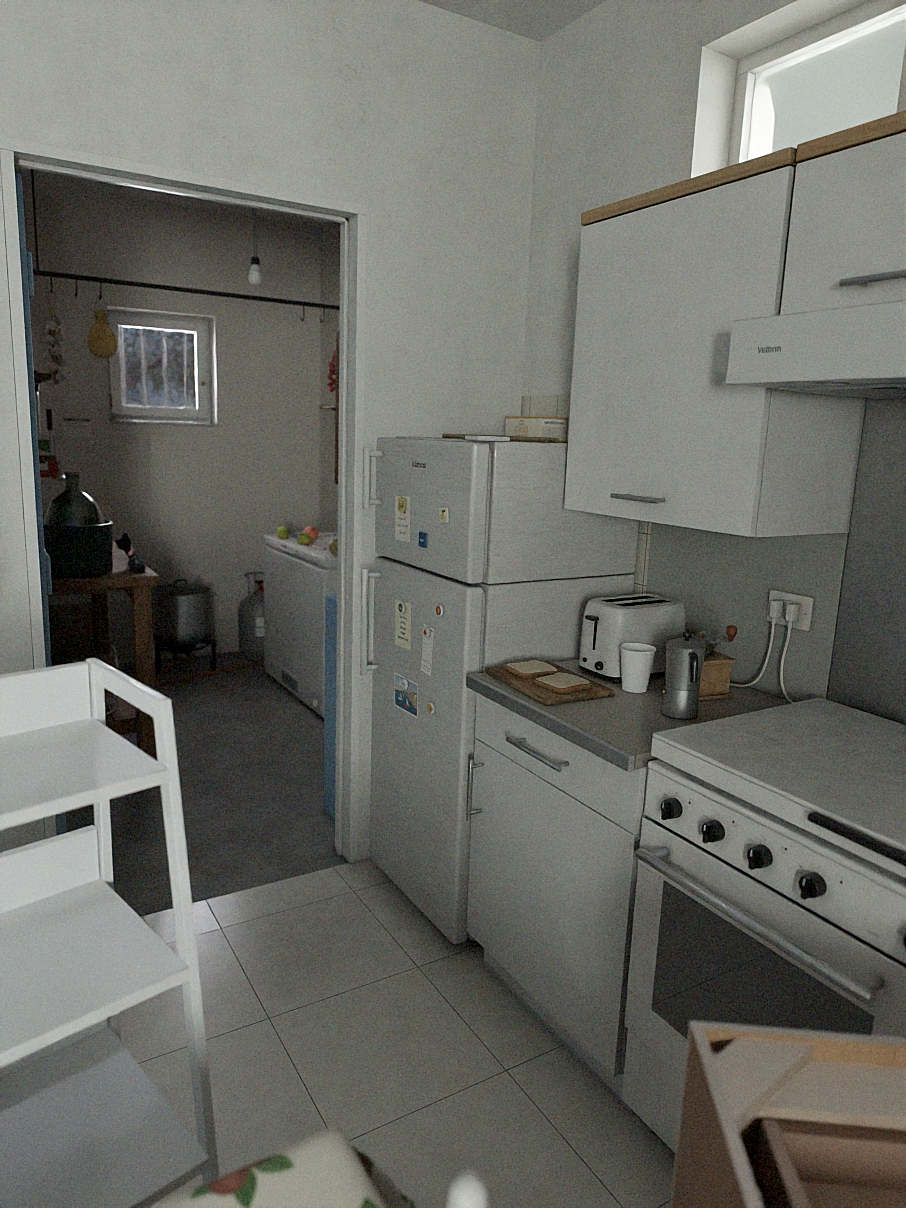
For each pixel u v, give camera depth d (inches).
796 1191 31.15
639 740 66.23
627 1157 67.03
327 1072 74.76
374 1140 67.78
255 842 115.49
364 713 107.83
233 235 192.99
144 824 119.51
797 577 76.24
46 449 159.90
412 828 97.62
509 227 105.47
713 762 57.64
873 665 70.54
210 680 187.58
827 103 77.30
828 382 54.15
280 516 211.72
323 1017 81.71
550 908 75.16
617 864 66.78
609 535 91.56
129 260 182.66
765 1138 33.79
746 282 63.77
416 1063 76.19
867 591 70.53
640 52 88.65
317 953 91.61
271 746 150.26
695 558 86.63
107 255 180.24
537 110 104.16
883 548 69.04
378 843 106.30
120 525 192.06
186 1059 75.69
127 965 44.36
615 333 76.54
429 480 88.28
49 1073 50.73
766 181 61.62
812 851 51.29
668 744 61.33
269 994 84.73
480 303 105.36
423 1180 64.32
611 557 92.32
